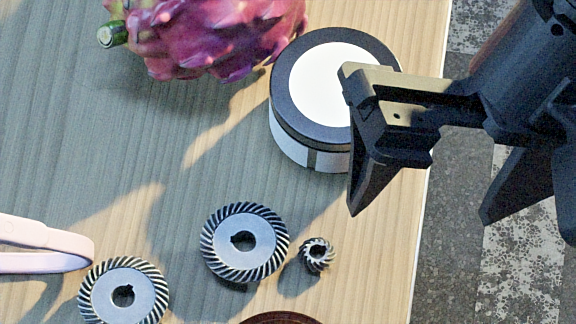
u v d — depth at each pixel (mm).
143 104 822
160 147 813
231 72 772
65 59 831
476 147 1617
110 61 831
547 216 1588
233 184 806
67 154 811
